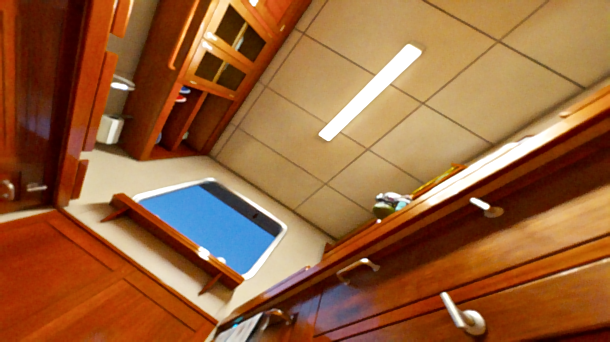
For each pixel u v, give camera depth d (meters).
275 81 1.501
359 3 1.195
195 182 1.458
